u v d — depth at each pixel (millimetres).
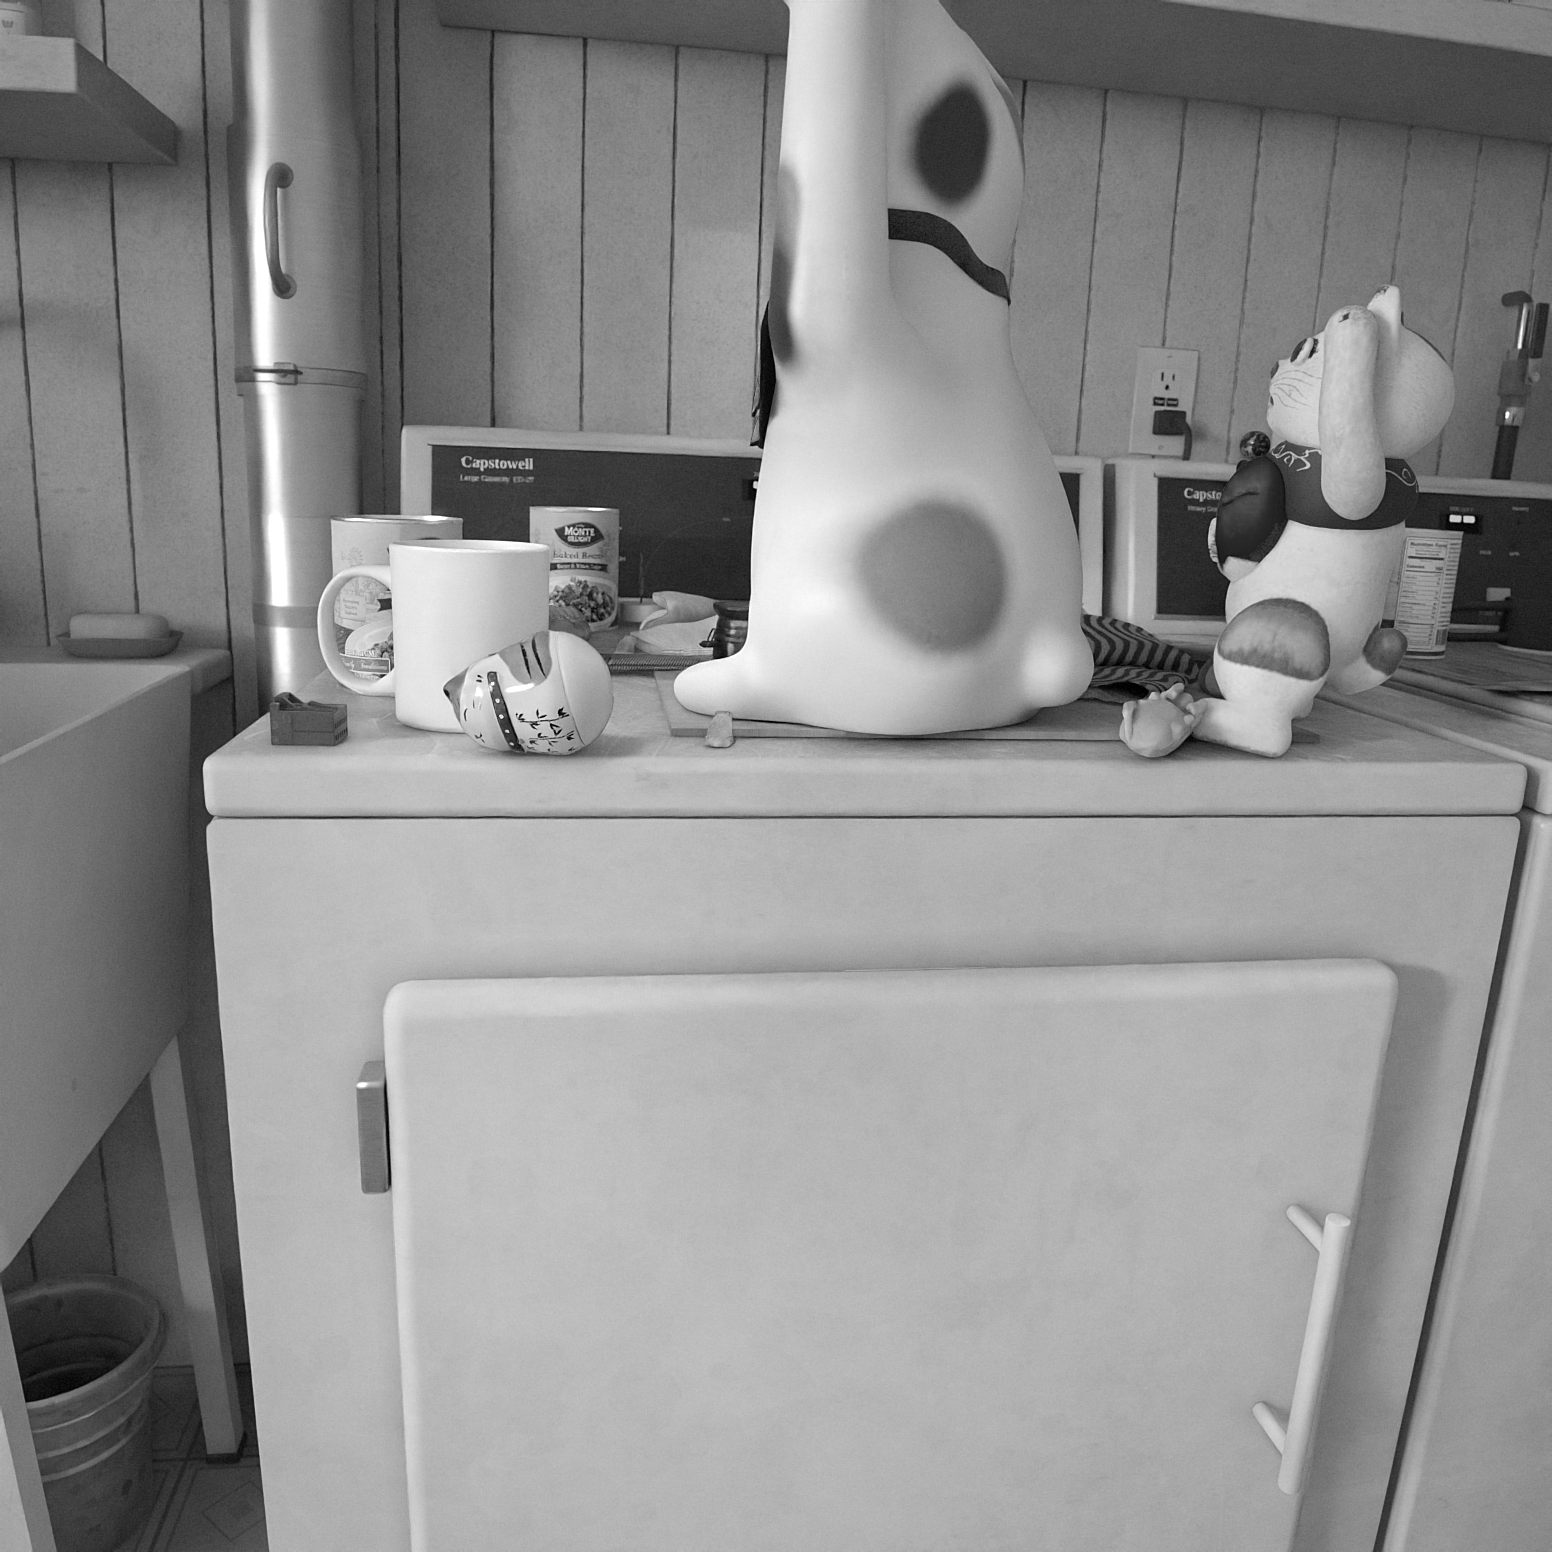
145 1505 1203
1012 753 631
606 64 1174
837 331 569
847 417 592
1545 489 1282
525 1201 592
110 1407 1126
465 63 1154
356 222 1069
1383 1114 700
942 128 592
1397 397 606
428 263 1191
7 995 772
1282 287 1326
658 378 1250
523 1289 603
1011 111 648
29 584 1202
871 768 602
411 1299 596
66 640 1133
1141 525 1210
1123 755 638
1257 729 641
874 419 592
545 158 1185
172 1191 1208
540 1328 609
